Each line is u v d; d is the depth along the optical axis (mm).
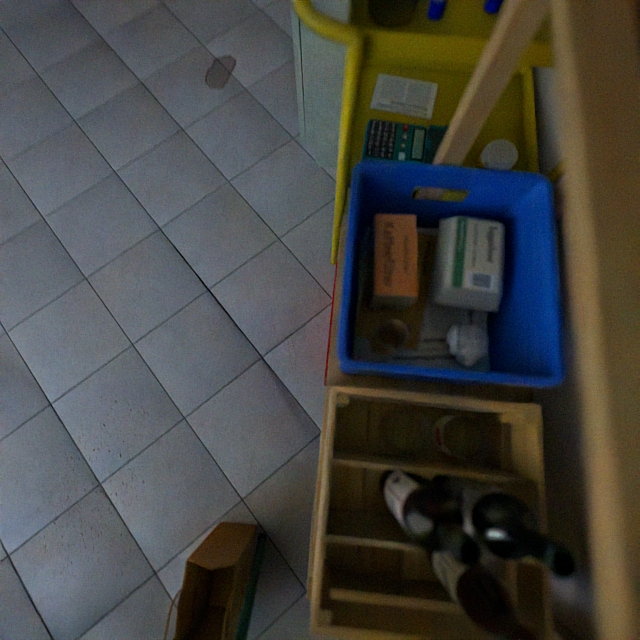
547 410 650
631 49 238
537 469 482
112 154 1309
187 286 1178
